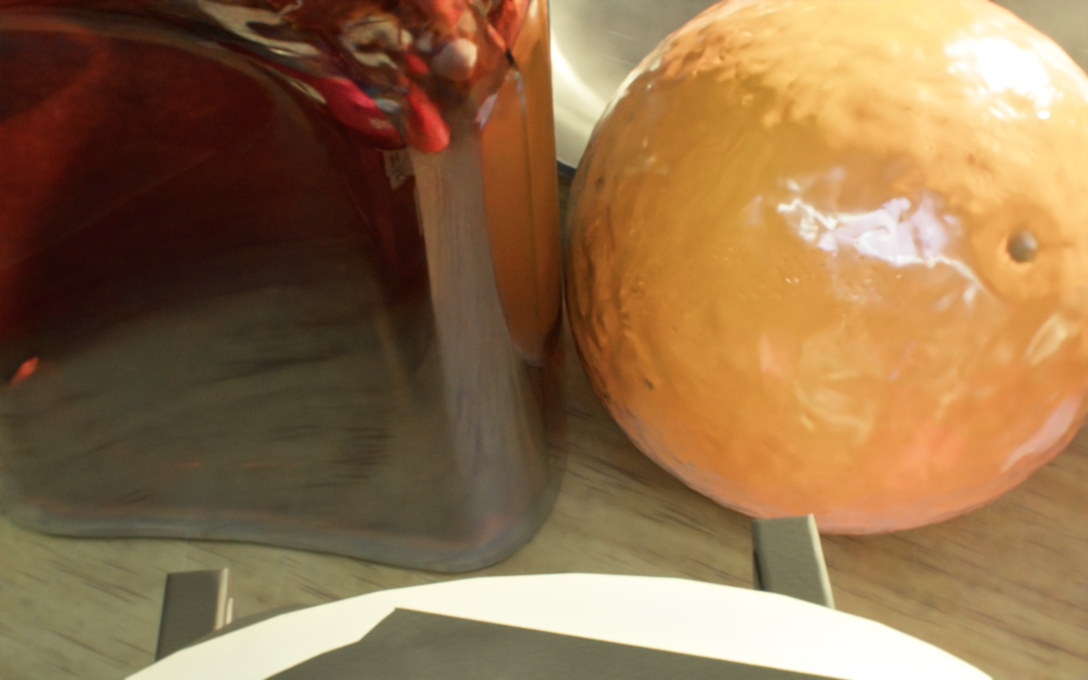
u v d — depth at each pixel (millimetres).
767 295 389
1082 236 395
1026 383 395
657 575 470
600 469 477
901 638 169
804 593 191
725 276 391
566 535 473
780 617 166
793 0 408
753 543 200
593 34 504
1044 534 471
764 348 391
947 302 387
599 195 410
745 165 391
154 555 473
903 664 165
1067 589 467
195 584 198
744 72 398
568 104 484
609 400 421
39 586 472
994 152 390
